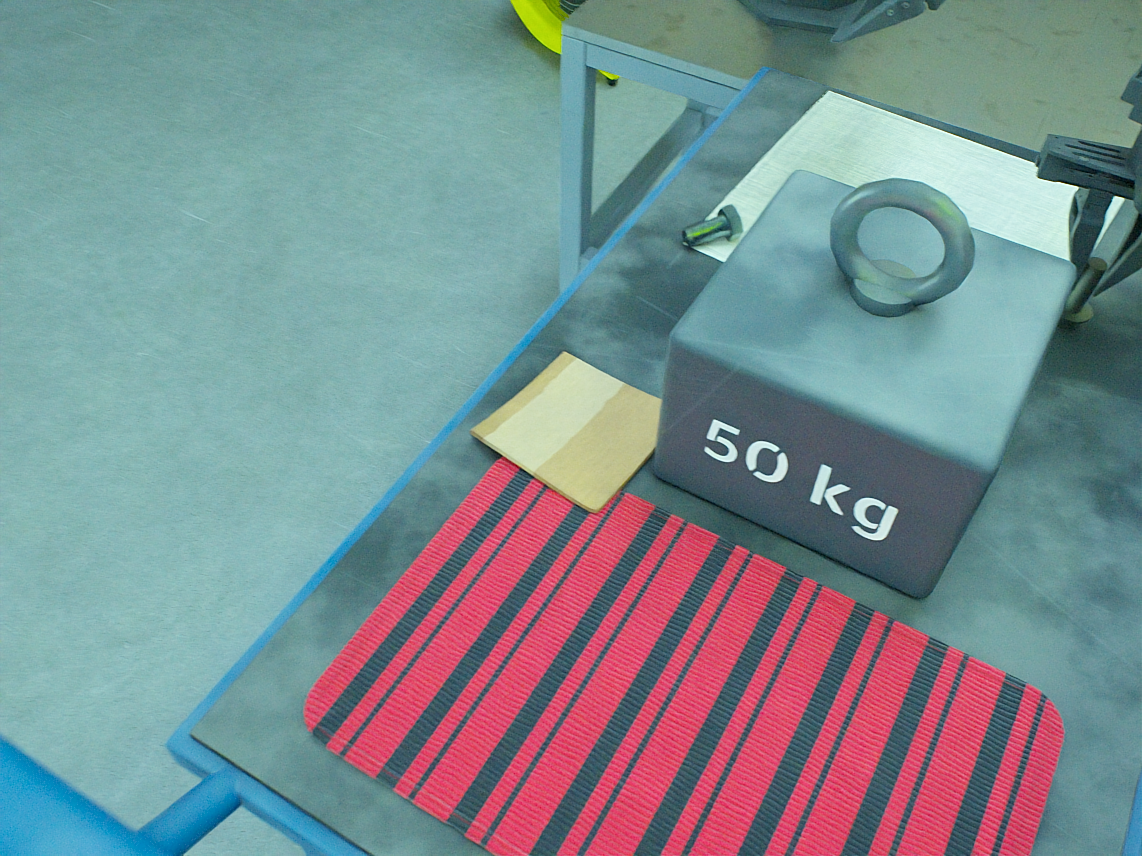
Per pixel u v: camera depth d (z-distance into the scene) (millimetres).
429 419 1587
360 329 1710
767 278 687
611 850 590
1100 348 866
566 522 737
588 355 849
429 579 704
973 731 641
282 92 2157
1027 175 1019
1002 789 618
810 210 734
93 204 1907
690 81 1227
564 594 698
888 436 612
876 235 718
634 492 760
